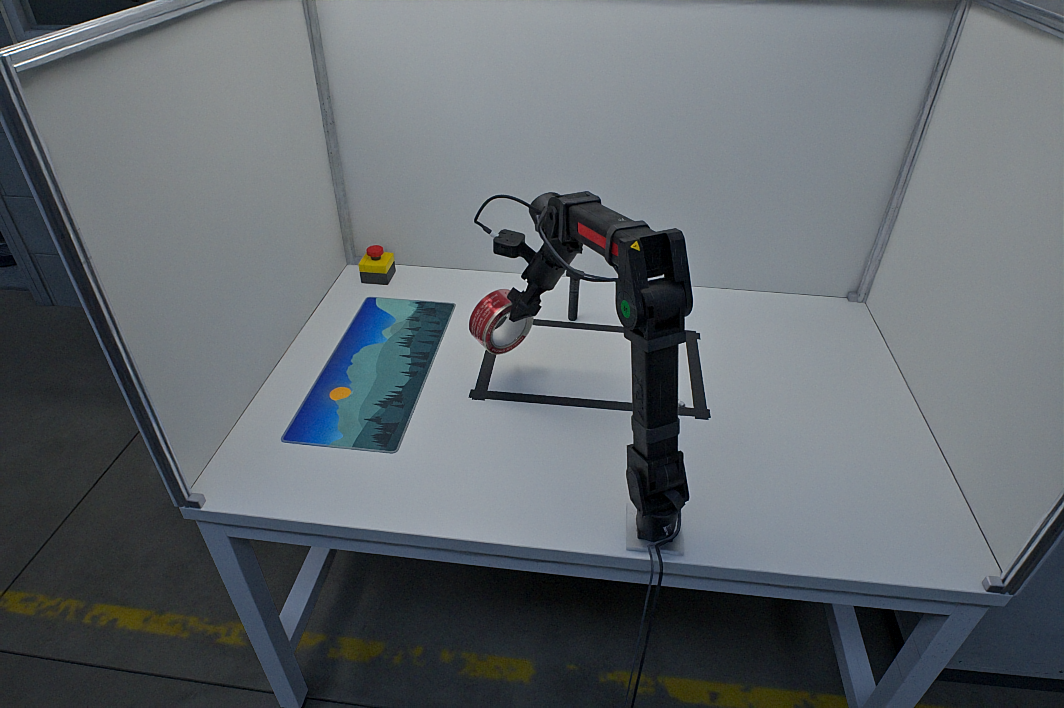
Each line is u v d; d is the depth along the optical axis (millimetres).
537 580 1781
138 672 1562
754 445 1193
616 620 1690
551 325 1488
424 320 1495
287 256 1368
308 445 1177
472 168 1523
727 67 1331
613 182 1503
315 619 1678
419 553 1071
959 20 1217
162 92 939
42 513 1928
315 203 1479
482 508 1069
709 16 1280
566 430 1218
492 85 1407
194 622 1663
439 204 1586
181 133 991
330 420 1227
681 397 1297
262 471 1125
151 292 955
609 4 1289
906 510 1076
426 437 1198
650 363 883
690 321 1510
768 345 1440
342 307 1535
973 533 1040
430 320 1495
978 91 1154
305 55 1367
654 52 1331
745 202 1493
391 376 1333
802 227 1511
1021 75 1031
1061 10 1164
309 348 1407
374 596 1734
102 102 828
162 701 1504
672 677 1572
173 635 1634
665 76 1355
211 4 1033
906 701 1166
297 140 1367
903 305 1384
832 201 1467
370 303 1548
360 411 1248
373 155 1532
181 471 1030
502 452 1170
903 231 1411
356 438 1191
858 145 1389
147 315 951
